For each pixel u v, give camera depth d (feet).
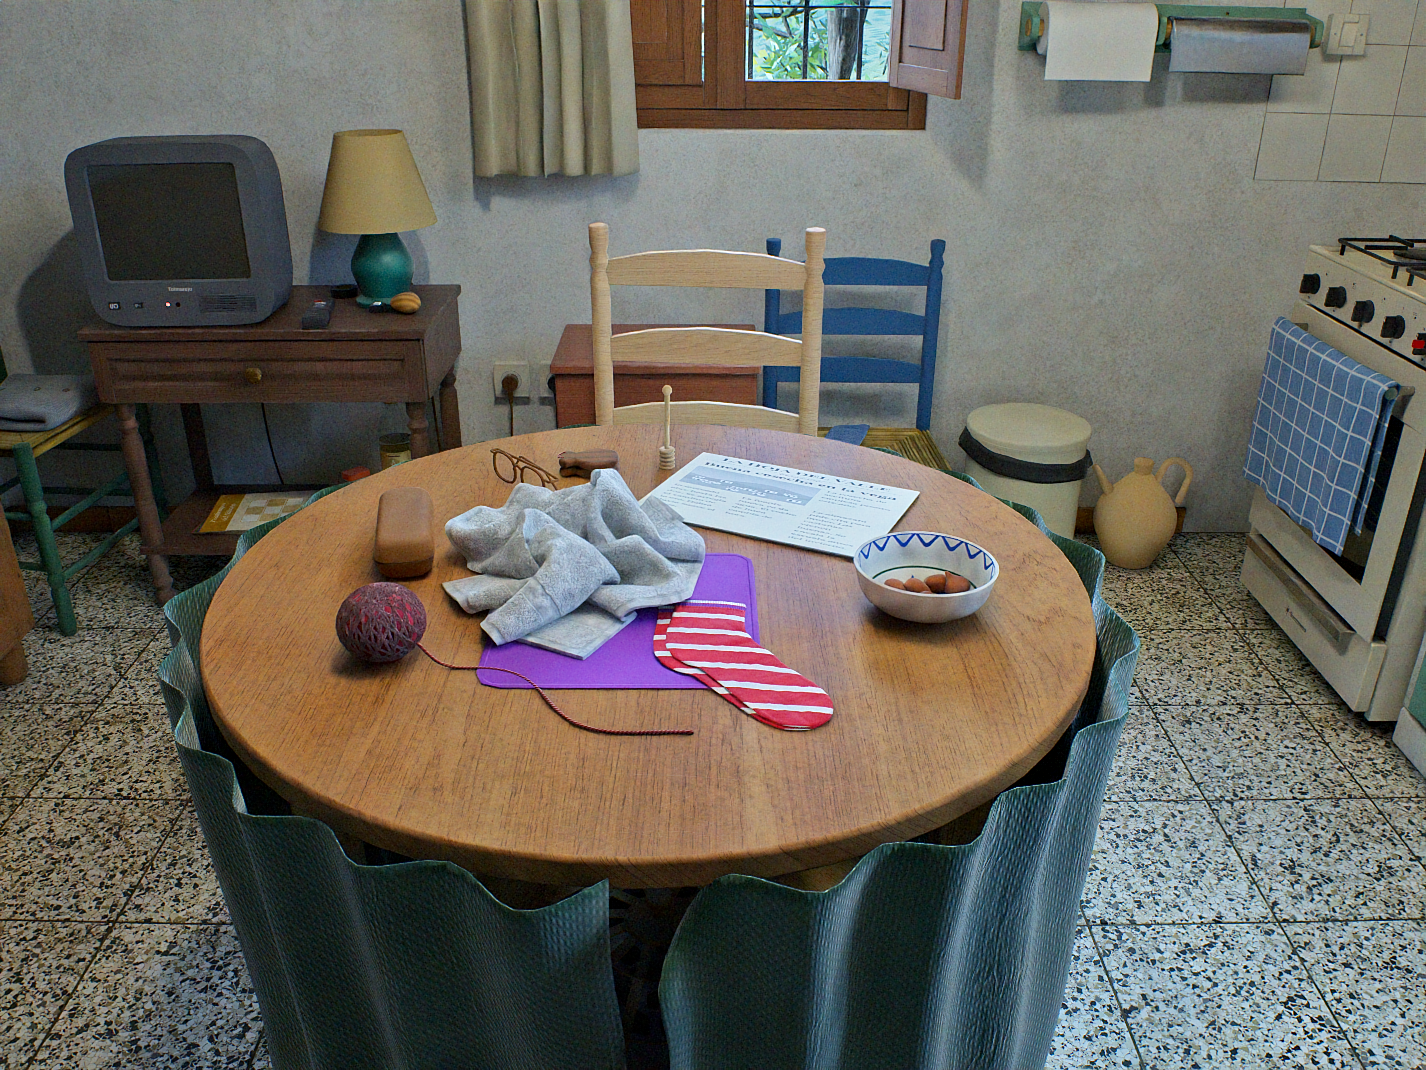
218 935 5.883
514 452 5.155
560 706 3.370
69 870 6.297
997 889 3.265
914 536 4.033
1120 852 6.475
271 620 3.810
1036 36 8.143
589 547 3.822
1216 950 5.804
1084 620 3.824
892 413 9.750
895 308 9.362
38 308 9.330
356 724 3.283
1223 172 8.899
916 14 8.010
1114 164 8.873
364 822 2.929
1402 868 6.330
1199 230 9.093
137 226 7.677
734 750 3.182
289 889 3.113
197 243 7.743
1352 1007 5.460
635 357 6.916
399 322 8.084
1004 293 9.311
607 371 6.946
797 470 4.932
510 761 3.133
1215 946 5.829
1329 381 7.226
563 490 4.348
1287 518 8.222
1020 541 4.358
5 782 6.986
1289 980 5.619
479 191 8.954
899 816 2.936
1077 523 10.159
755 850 2.821
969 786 3.046
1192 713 7.704
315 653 3.626
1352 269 7.392
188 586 9.276
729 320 9.403
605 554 3.944
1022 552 4.275
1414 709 7.042
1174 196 8.979
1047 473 8.775
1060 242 9.133
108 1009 5.437
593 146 8.399
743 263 6.612
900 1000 3.164
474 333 9.442
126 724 7.552
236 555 4.339
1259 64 8.183
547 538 3.853
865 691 3.445
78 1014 5.405
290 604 3.908
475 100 8.300
